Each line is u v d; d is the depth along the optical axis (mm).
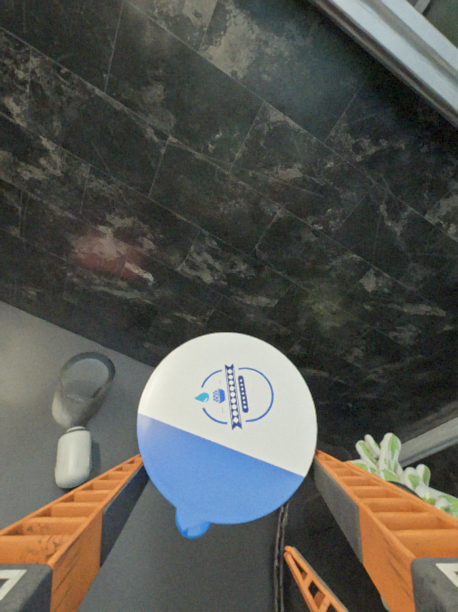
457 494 512
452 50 232
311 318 444
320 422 605
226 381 148
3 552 71
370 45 248
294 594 351
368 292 406
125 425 443
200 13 255
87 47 277
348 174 319
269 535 432
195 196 351
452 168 305
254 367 154
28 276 454
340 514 100
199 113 300
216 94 289
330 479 109
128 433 436
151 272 425
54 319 505
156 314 473
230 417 137
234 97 288
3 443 349
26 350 450
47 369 445
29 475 340
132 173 343
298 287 413
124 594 307
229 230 373
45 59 286
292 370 154
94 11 261
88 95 301
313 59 265
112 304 470
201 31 262
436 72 241
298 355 494
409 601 63
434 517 80
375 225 349
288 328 461
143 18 261
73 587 71
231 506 114
